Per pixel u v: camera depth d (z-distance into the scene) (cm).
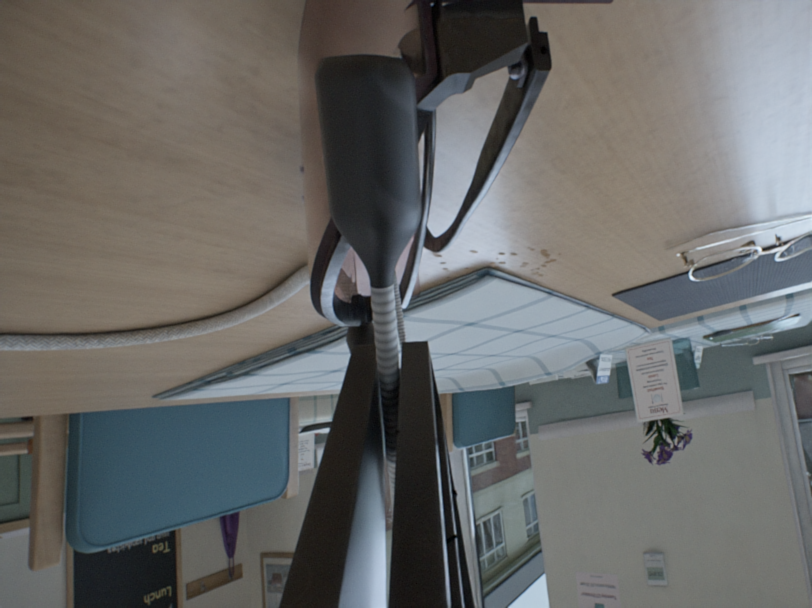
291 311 32.8
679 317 75.4
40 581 264.1
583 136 17.8
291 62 11.9
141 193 16.1
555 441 220.7
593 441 210.2
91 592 280.9
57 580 270.1
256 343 39.9
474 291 33.5
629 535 199.6
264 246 21.9
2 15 9.4
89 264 20.5
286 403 101.3
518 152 18.1
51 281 21.4
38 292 22.2
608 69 14.4
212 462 85.5
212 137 14.1
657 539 193.1
